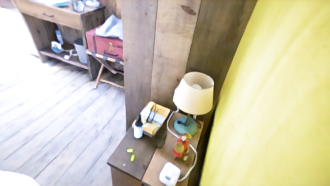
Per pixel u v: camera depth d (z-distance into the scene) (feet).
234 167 1.653
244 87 2.372
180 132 2.969
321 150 0.743
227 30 2.424
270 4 2.706
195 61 2.852
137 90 3.774
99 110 5.616
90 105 5.783
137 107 4.073
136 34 3.047
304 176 0.778
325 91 0.816
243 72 2.816
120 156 2.631
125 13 2.926
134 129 2.820
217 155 2.745
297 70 1.076
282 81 1.210
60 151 4.498
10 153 4.478
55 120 5.247
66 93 6.148
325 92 0.813
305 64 1.025
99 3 6.147
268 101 1.325
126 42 3.225
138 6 2.768
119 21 6.000
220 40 2.527
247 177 1.289
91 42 5.278
